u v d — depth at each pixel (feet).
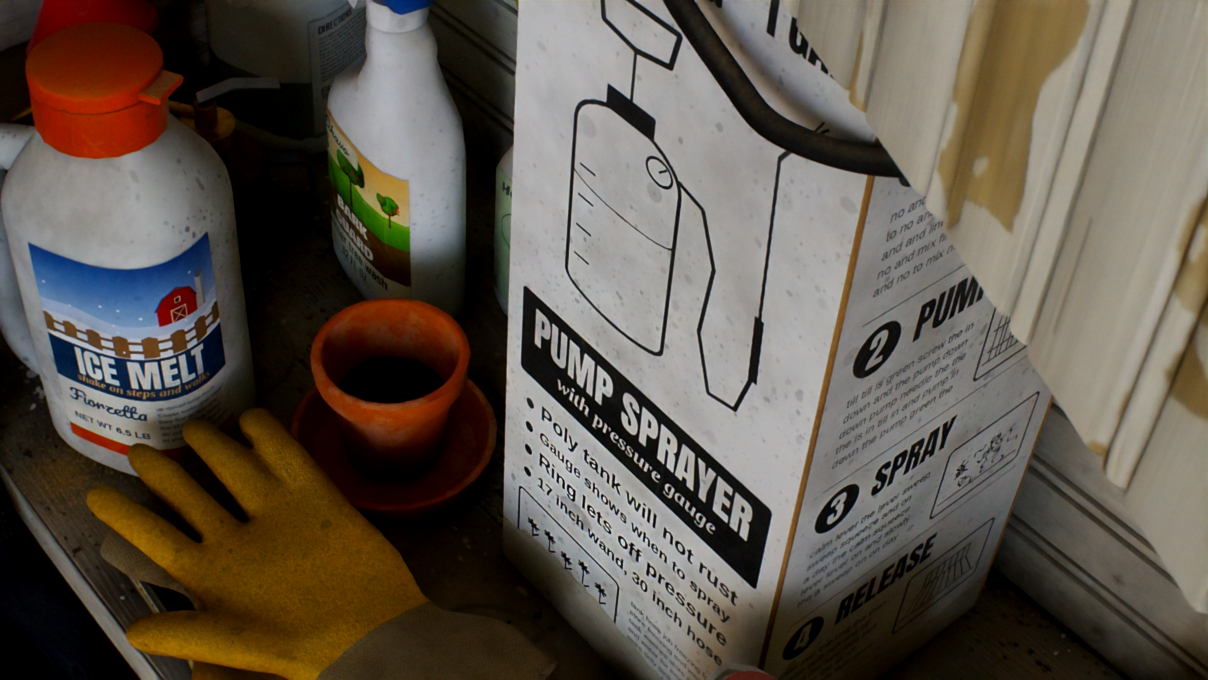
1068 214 1.045
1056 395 1.087
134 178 2.776
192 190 2.858
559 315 2.591
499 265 3.548
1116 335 1.004
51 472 3.214
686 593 2.645
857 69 1.288
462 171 3.337
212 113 3.454
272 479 2.943
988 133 1.114
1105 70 0.969
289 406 3.398
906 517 2.605
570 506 2.844
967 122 1.153
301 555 2.805
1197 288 0.918
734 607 2.541
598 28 2.182
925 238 2.070
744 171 2.062
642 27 2.104
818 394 2.135
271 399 3.408
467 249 3.786
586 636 3.022
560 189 2.430
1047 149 1.047
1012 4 1.052
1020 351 2.521
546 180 2.451
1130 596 2.952
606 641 2.963
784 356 2.160
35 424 3.301
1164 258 0.941
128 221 2.780
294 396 3.419
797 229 2.027
